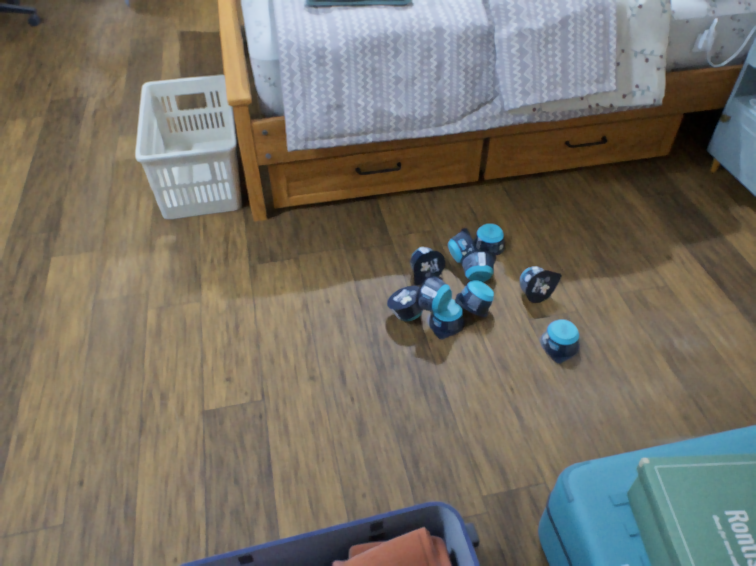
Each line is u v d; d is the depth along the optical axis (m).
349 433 1.506
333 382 1.613
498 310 1.791
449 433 1.506
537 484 1.413
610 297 1.827
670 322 1.758
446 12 1.823
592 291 1.845
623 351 1.684
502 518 1.356
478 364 1.654
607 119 2.101
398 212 2.110
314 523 1.349
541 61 1.788
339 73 1.779
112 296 1.833
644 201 2.151
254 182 1.968
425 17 1.797
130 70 2.846
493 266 1.834
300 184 2.048
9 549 1.310
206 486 1.410
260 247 1.985
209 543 1.319
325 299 1.823
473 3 1.835
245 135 1.846
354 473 1.432
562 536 1.166
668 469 1.026
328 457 1.461
